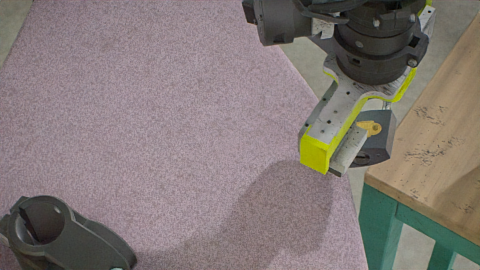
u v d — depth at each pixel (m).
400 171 0.812
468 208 0.792
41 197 0.770
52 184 0.846
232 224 0.818
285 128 0.858
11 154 0.863
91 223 0.762
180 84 0.887
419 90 1.937
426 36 0.668
